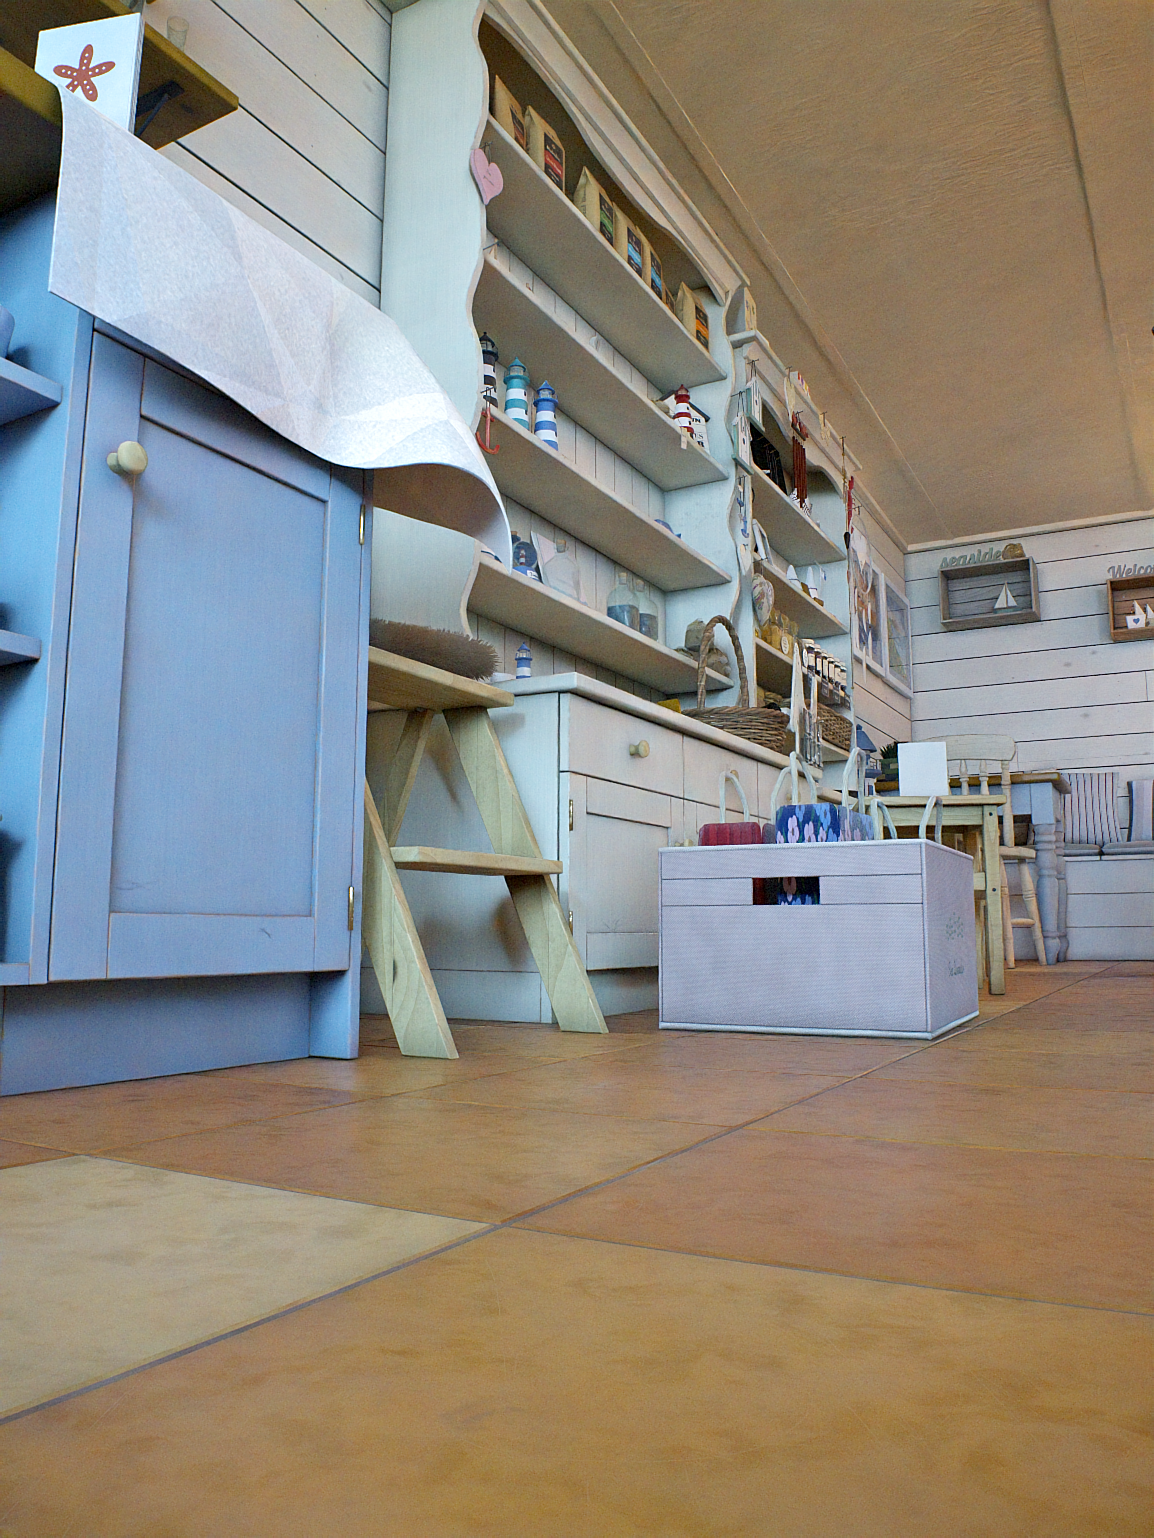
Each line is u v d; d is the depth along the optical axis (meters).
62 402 1.025
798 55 2.733
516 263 2.626
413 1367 0.388
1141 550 5.485
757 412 3.340
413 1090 1.067
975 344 4.041
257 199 1.908
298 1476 0.307
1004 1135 0.823
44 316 1.059
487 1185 0.671
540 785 1.868
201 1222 0.578
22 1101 0.960
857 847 1.611
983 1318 0.435
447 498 1.475
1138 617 5.288
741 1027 1.656
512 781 1.787
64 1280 0.476
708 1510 0.290
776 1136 0.831
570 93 2.460
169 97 1.523
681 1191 0.657
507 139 2.225
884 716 5.450
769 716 2.786
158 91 1.511
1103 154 3.033
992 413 4.554
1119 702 5.456
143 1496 0.293
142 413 1.094
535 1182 0.680
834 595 4.220
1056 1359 0.390
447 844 1.945
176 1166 0.712
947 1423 0.340
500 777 1.783
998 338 3.995
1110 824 5.192
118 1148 0.766
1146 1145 0.775
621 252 2.719
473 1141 0.810
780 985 1.638
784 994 1.634
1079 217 3.308
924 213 3.323
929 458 4.987
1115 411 4.497
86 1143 0.782
